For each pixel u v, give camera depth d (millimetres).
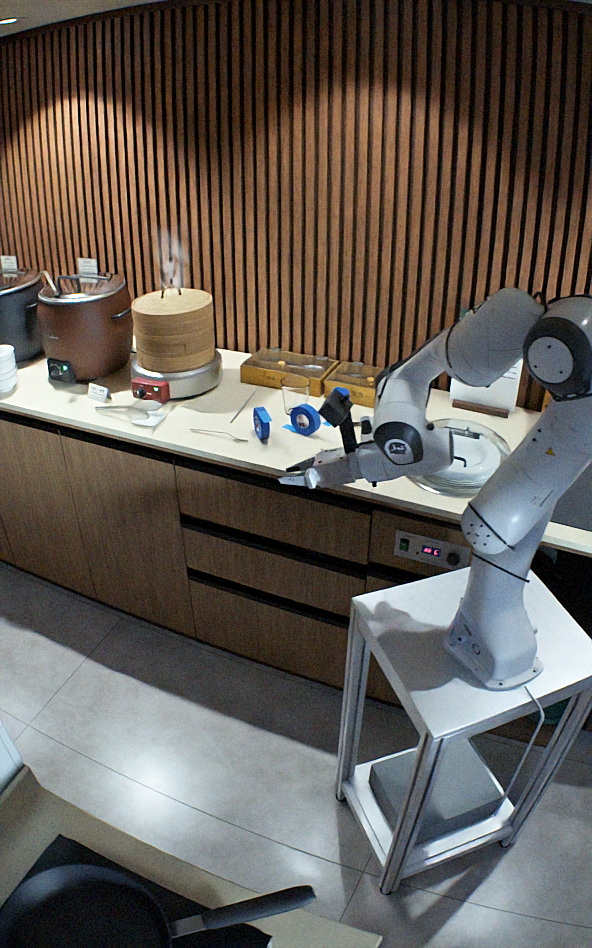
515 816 1619
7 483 2396
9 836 893
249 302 2299
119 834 921
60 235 2466
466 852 1598
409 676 1242
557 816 1779
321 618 2054
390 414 1195
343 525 1826
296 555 1955
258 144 1967
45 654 2347
